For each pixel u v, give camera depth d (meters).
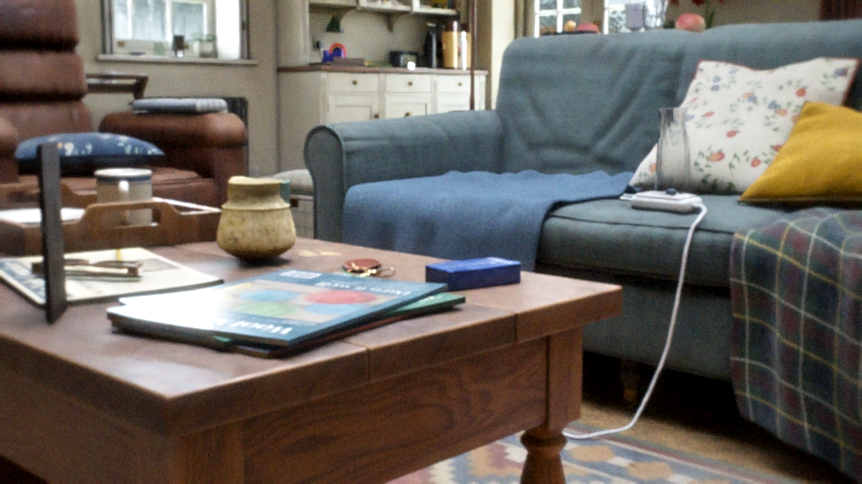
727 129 2.350
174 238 1.477
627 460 1.842
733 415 2.120
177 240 1.480
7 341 0.912
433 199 2.385
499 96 3.114
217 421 0.763
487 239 2.231
